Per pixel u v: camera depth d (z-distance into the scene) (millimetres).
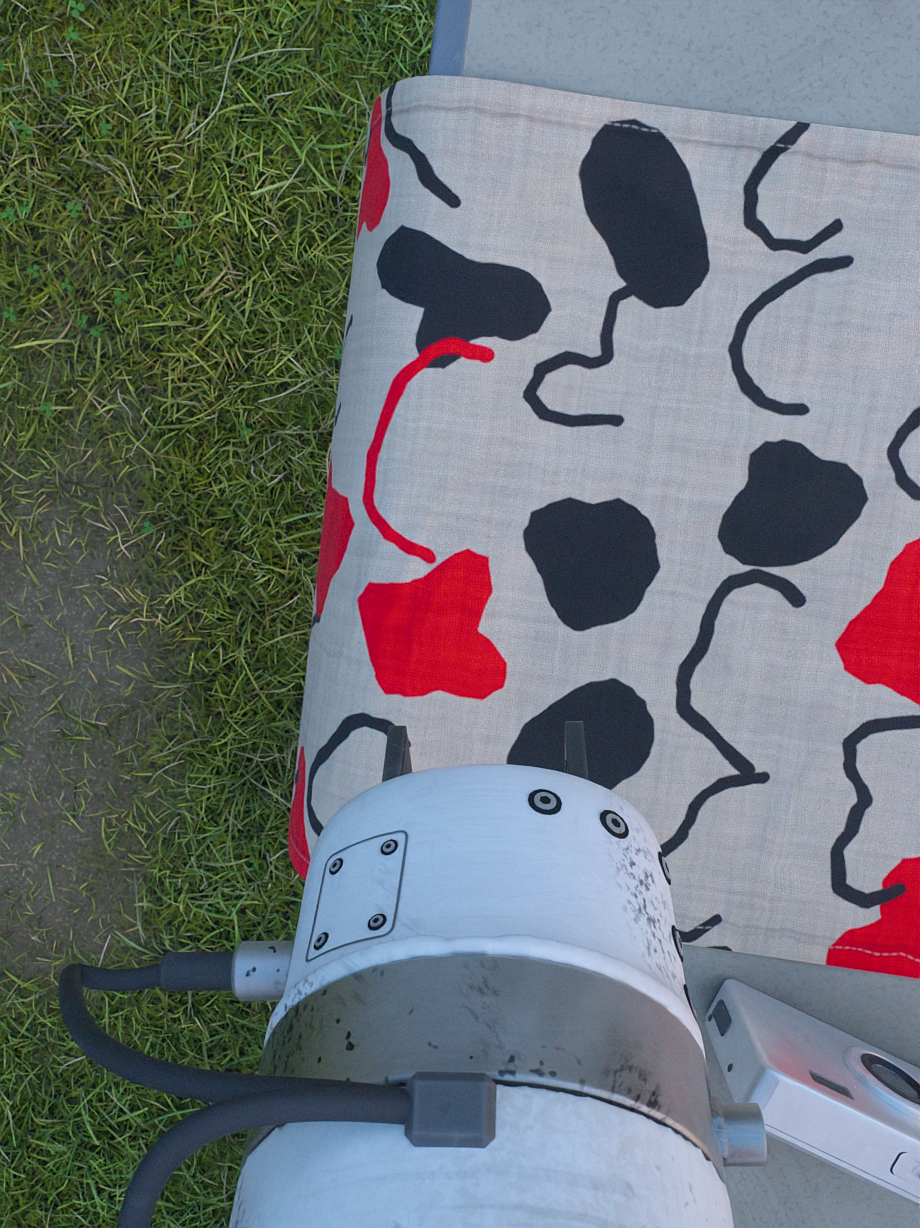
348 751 358
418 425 341
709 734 353
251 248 1043
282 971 196
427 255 335
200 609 1090
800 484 341
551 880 184
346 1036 153
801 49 326
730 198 332
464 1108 135
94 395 1066
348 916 186
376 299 347
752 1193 374
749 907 360
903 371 335
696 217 333
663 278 336
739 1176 374
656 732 354
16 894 1142
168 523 1084
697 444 341
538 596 349
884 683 348
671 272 335
